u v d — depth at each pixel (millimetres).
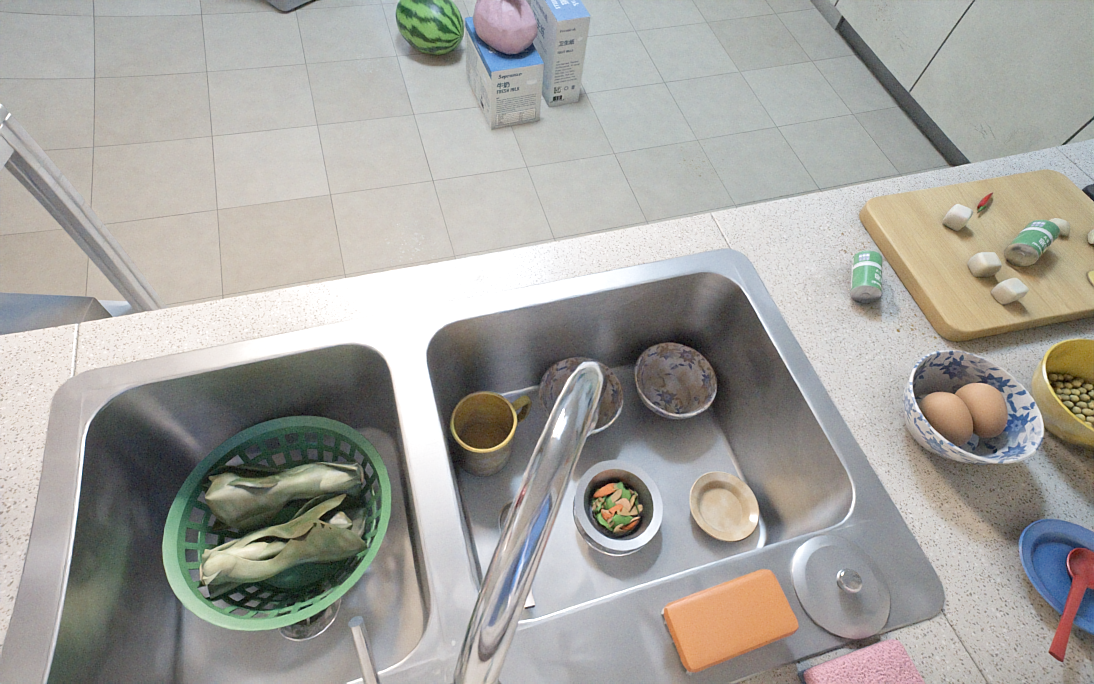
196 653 727
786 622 568
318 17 2359
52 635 557
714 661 549
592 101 2259
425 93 2201
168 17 2271
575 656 575
